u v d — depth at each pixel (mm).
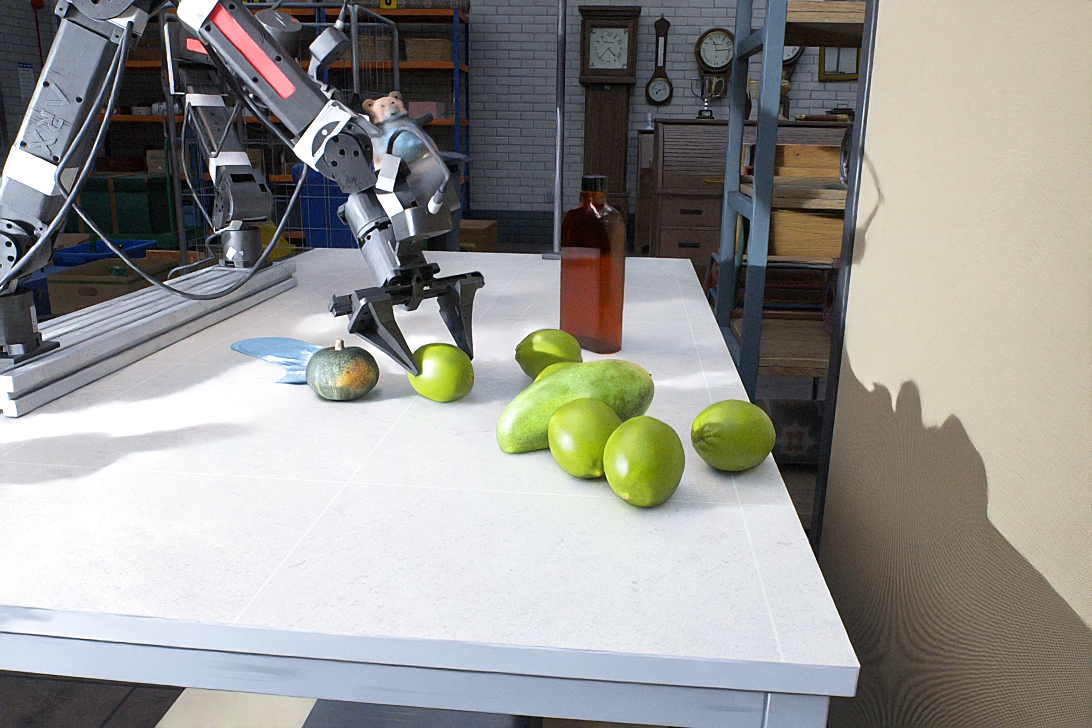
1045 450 610
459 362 822
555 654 455
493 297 1377
